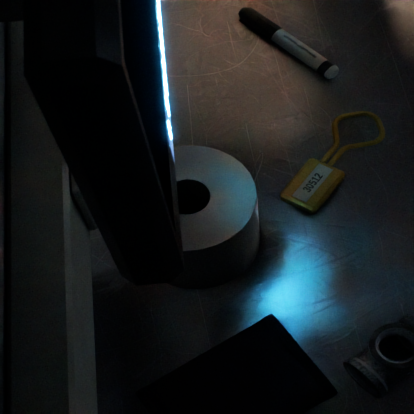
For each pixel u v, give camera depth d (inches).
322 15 44.36
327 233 39.31
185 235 35.04
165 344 37.62
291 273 38.61
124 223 21.96
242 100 42.54
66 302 29.88
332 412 35.94
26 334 29.48
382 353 36.45
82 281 32.28
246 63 43.43
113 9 17.08
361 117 41.72
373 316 37.55
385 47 43.30
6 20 24.47
